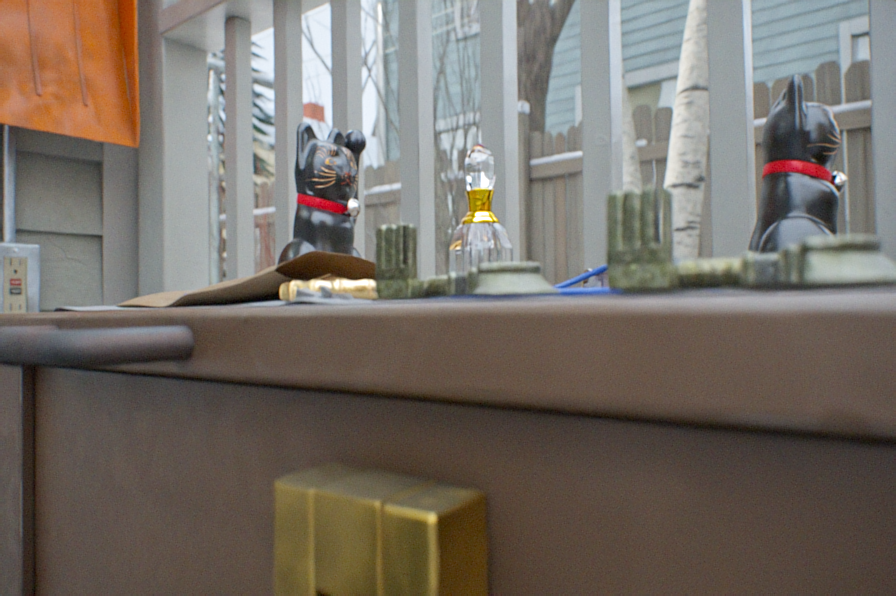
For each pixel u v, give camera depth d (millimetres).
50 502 335
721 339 123
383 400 194
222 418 243
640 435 146
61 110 999
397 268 245
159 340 223
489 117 742
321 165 502
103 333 212
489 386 154
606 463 151
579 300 143
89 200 1136
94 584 305
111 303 1156
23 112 951
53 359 210
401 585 157
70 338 209
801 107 423
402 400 189
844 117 3831
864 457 120
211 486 247
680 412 128
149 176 1144
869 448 120
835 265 148
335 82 898
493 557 170
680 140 2711
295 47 977
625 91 3377
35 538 346
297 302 285
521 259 5053
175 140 1134
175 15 1078
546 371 145
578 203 4895
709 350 124
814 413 113
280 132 970
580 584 155
